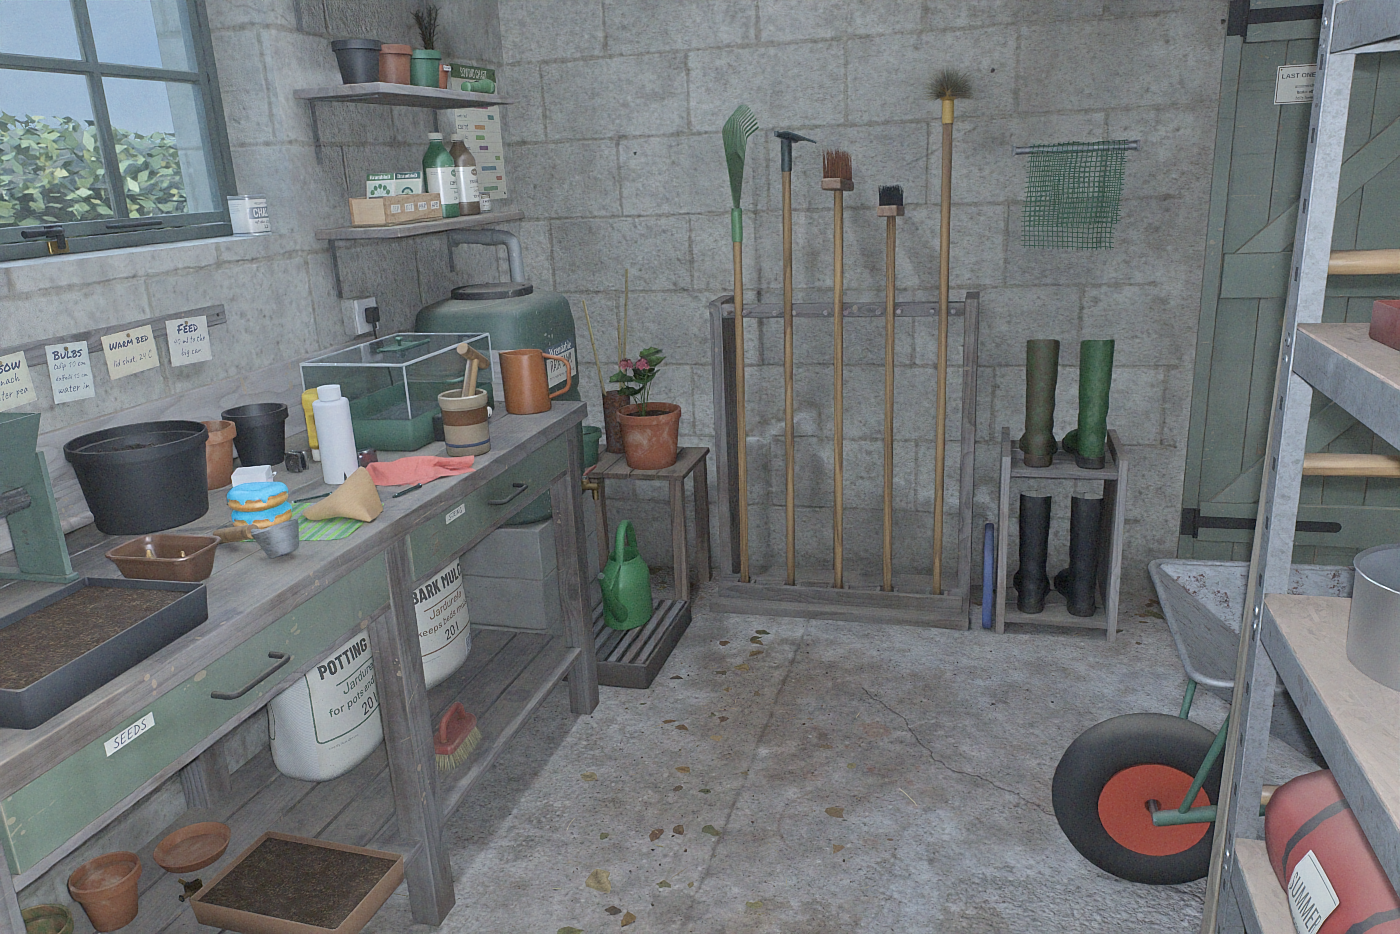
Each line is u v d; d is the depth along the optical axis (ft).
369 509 5.822
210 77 7.675
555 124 11.184
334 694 6.908
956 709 8.898
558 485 8.511
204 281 7.015
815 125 10.465
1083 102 9.755
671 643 10.144
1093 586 9.996
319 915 5.631
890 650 10.012
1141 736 6.333
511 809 7.812
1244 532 10.494
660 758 8.385
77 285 6.042
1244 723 4.360
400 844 6.409
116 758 4.079
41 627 4.261
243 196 7.545
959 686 9.276
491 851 7.340
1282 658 3.886
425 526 6.279
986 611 10.226
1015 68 9.826
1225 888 4.589
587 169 11.234
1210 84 9.435
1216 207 9.706
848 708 9.000
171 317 6.666
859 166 10.466
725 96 10.619
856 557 11.704
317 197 8.155
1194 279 9.940
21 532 5.080
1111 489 9.965
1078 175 9.567
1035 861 6.959
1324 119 3.714
